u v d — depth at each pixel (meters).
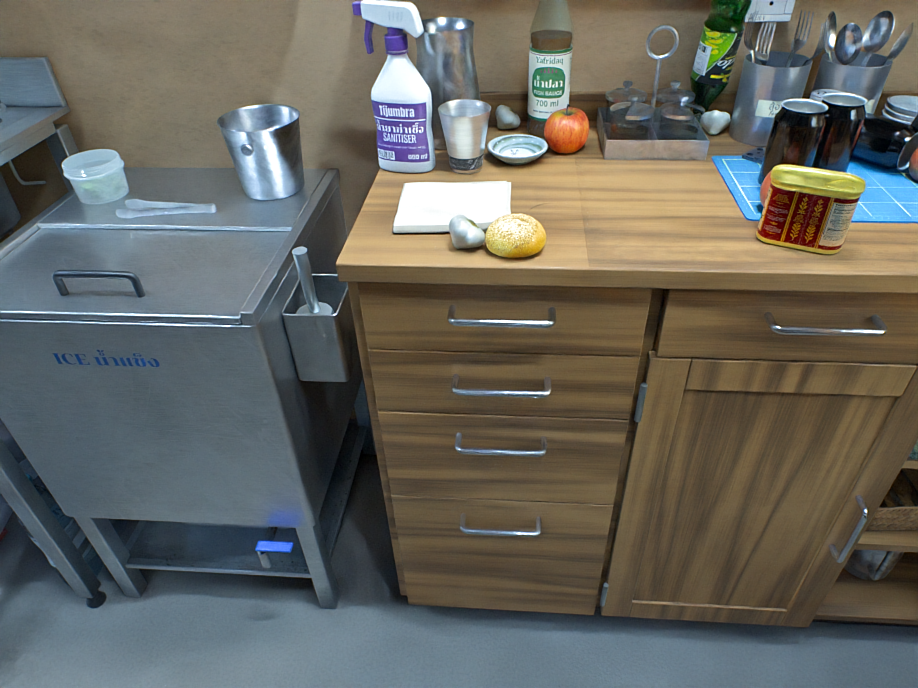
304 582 1.441
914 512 1.103
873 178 0.940
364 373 0.948
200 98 1.233
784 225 0.779
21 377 1.001
